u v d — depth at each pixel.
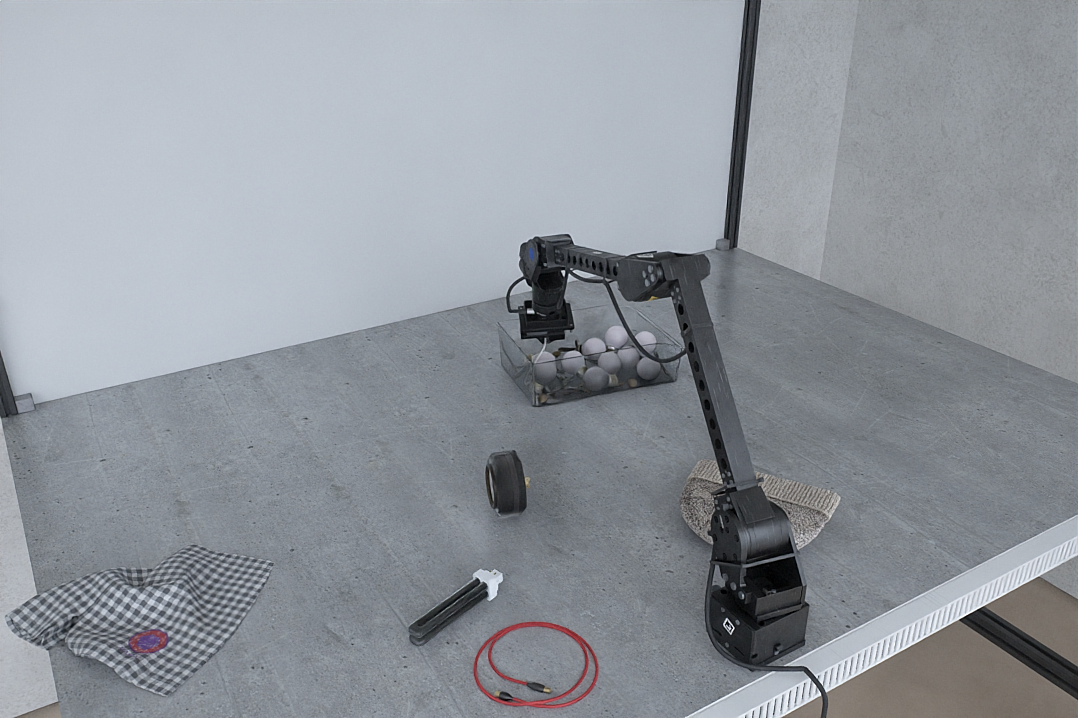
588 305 2.312
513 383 1.936
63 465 1.662
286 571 1.393
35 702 2.256
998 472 1.628
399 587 1.359
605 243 2.472
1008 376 1.955
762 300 2.335
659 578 1.374
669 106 2.414
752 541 1.188
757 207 2.867
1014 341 2.579
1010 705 2.260
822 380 1.942
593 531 1.477
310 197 2.001
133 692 1.184
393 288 2.189
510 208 2.275
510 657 1.232
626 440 1.728
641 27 2.279
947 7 2.526
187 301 1.947
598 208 2.416
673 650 1.242
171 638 1.264
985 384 1.923
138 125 1.775
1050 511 1.525
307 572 1.391
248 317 2.029
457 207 2.197
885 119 2.773
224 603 1.328
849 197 2.954
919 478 1.611
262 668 1.218
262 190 1.942
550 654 1.236
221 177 1.889
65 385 1.883
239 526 1.495
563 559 1.414
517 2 2.085
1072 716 2.232
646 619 1.296
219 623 1.291
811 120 2.845
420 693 1.177
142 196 1.825
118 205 1.809
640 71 2.326
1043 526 1.488
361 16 1.916
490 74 2.115
